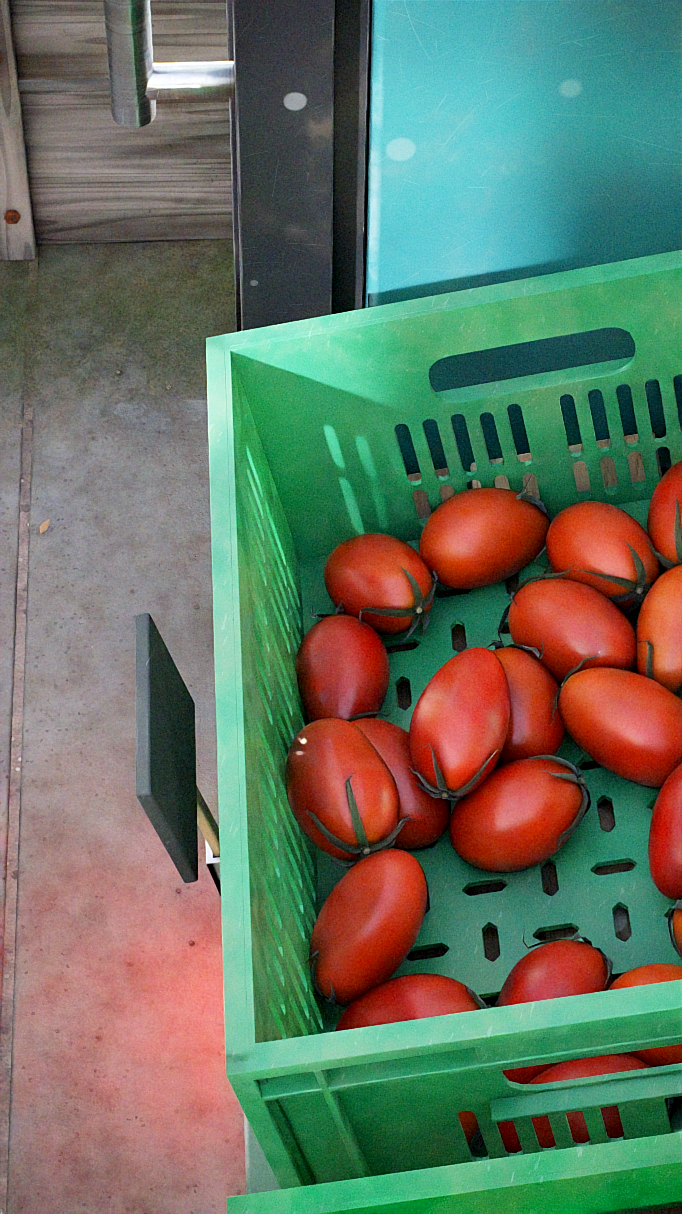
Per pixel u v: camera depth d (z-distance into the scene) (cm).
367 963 113.0
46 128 244.6
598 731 119.0
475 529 127.8
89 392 242.8
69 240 255.4
